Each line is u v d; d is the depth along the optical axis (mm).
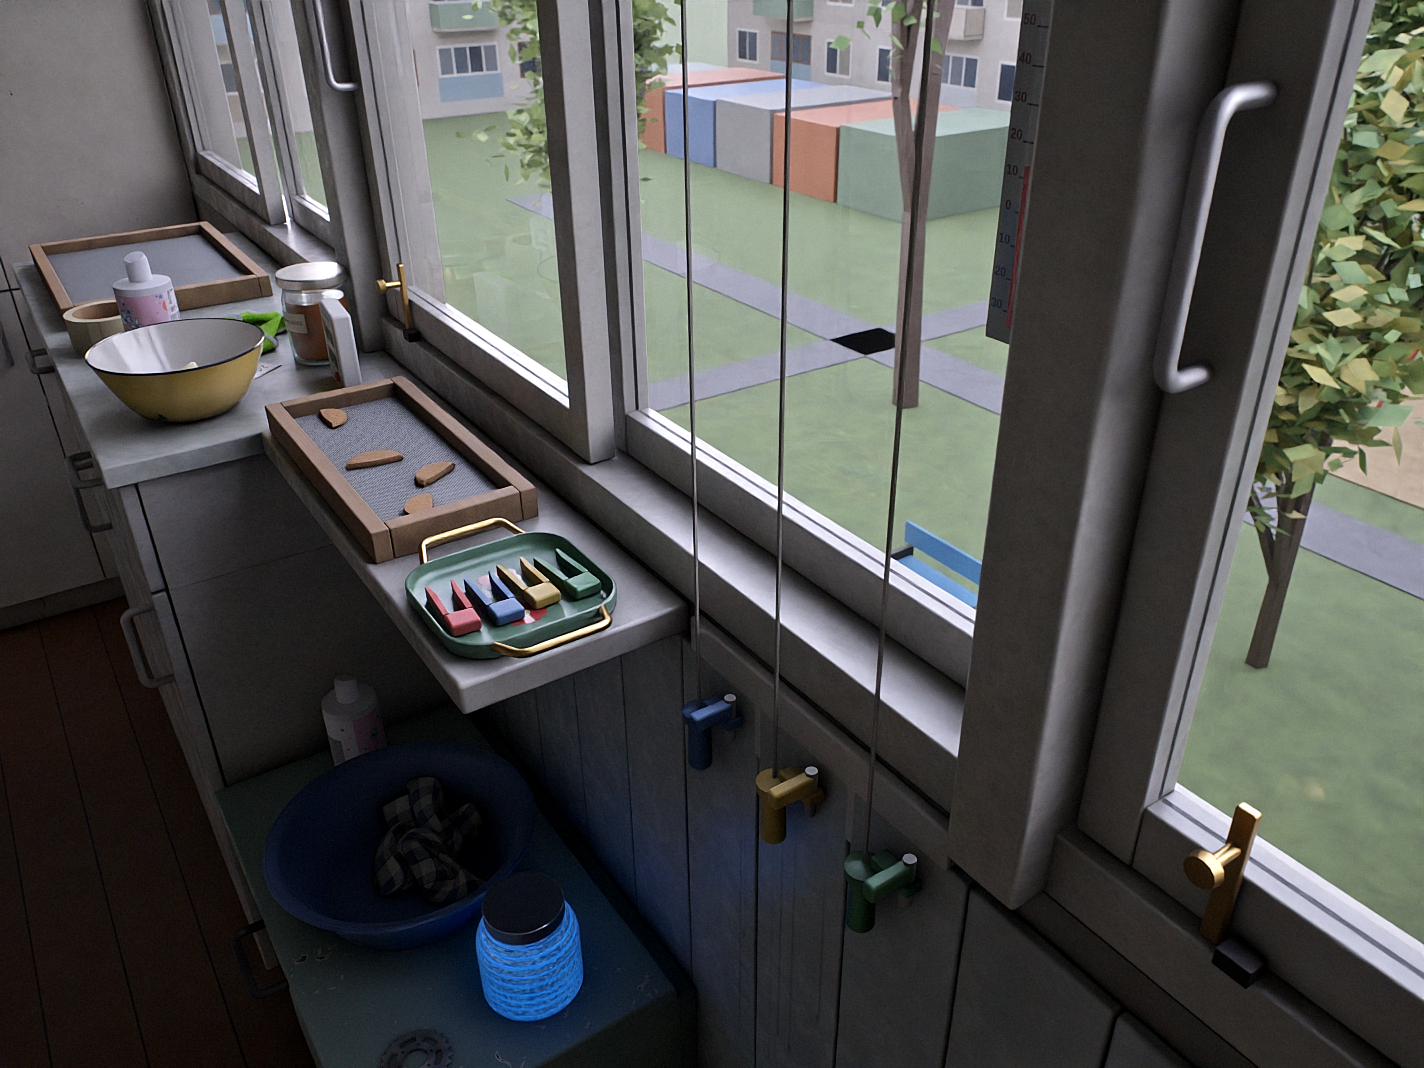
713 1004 1193
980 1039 781
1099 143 475
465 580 995
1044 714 606
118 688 2457
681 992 1214
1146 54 445
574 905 1294
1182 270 465
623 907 1318
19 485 2509
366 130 1403
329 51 1372
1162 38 439
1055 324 522
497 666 908
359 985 1199
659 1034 1218
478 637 940
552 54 942
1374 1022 536
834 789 851
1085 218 491
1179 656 571
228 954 1826
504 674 905
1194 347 512
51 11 2195
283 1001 1746
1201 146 442
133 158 2375
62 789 2174
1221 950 580
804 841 915
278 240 1922
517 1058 1121
